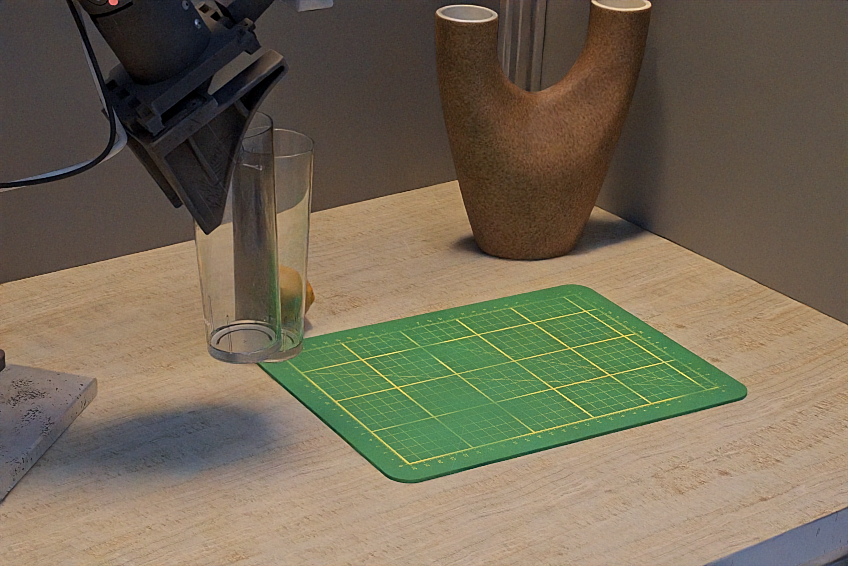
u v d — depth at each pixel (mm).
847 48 1520
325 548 1235
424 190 1802
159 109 1226
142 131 1244
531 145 1626
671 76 1677
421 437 1367
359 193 1765
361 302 1573
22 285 1570
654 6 1676
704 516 1294
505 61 1801
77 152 1571
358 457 1343
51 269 1594
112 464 1317
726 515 1296
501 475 1330
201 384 1429
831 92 1542
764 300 1615
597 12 1631
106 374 1436
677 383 1463
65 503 1269
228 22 1257
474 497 1301
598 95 1645
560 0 1767
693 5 1639
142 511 1264
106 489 1287
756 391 1464
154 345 1484
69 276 1590
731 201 1652
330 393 1420
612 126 1652
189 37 1231
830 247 1576
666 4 1664
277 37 1651
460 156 1628
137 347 1479
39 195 1564
